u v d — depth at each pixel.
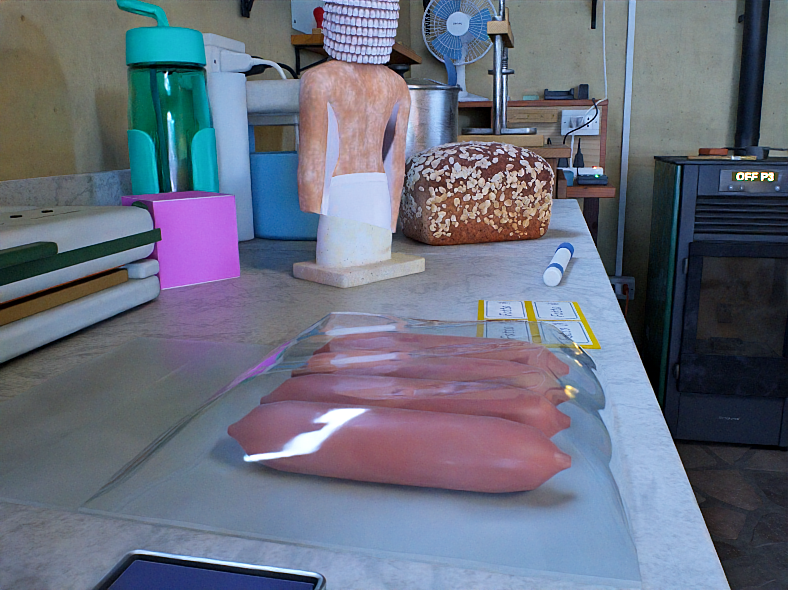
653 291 2.348
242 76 0.797
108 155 0.841
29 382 0.356
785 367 2.029
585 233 0.870
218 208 0.597
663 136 2.486
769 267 2.195
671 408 2.159
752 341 2.259
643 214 2.564
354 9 0.541
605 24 2.442
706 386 2.093
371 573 0.197
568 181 1.922
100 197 0.793
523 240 0.818
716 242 2.017
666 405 2.160
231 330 0.451
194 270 0.592
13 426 0.301
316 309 0.503
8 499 0.238
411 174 0.768
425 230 0.774
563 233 0.872
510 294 0.543
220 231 0.602
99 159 0.824
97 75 0.812
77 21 0.772
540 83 2.538
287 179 0.816
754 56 2.280
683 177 1.997
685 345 2.079
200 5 1.046
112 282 0.477
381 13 0.548
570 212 1.106
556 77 2.520
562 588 0.189
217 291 0.566
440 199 0.761
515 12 2.499
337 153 0.581
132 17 0.875
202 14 1.054
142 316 0.489
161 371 0.372
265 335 0.439
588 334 0.428
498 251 0.743
